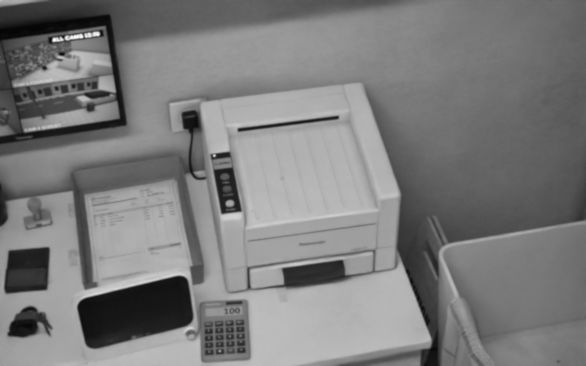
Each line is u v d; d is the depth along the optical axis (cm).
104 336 222.2
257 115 243.6
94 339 221.9
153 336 226.7
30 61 226.7
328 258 235.0
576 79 271.9
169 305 222.6
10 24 228.3
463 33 254.7
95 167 259.4
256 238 227.0
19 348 229.0
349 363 231.7
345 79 256.8
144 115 251.8
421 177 284.3
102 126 242.2
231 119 242.8
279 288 239.2
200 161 264.9
